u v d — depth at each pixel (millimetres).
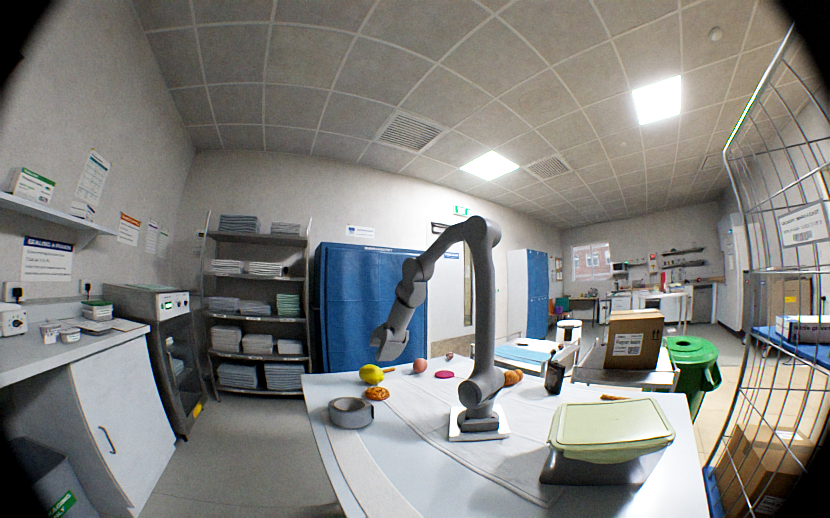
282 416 1330
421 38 873
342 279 1796
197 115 953
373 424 442
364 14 639
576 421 220
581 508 80
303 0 420
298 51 822
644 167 1594
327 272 1755
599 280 4415
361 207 2599
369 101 1515
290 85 1135
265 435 983
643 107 760
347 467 264
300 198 2221
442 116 1737
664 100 516
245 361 1697
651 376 320
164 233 1114
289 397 1707
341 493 189
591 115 1234
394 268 2080
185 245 1423
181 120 869
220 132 1355
